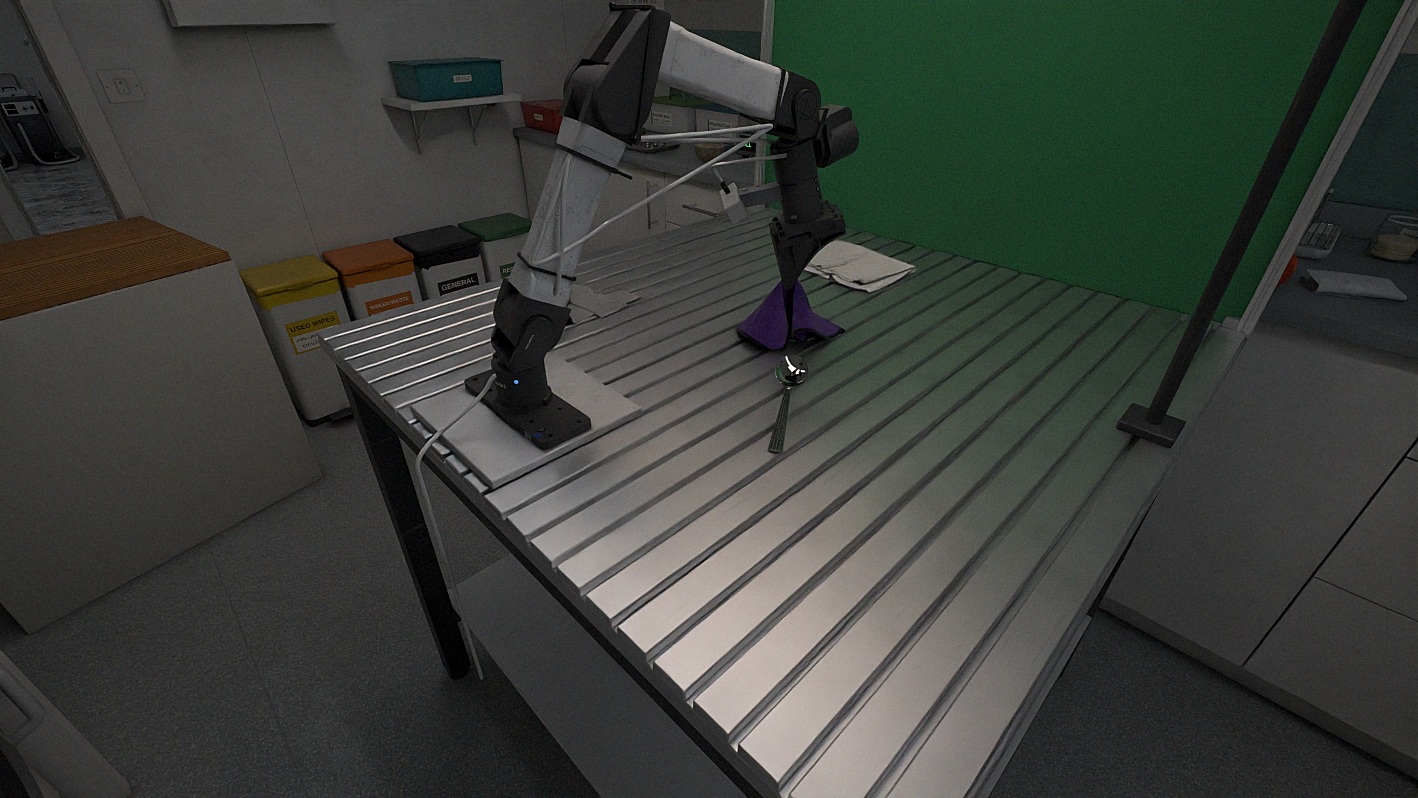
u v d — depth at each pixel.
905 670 0.487
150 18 1.832
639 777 1.051
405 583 1.705
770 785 0.423
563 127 0.670
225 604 1.644
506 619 1.323
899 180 1.334
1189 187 0.989
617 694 1.179
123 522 1.654
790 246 0.894
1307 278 1.165
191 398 1.697
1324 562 1.194
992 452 0.726
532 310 0.697
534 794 1.247
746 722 0.458
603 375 0.878
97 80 1.806
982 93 1.154
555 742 1.336
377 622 1.597
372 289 2.293
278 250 2.288
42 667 1.485
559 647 1.265
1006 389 0.846
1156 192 1.022
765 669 0.488
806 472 0.695
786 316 1.038
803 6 1.342
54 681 1.454
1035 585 0.574
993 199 1.210
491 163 2.719
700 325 1.016
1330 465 1.133
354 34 2.194
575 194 0.672
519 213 2.904
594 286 1.158
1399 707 1.192
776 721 0.452
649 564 0.580
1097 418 0.808
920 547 0.614
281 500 1.992
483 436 0.731
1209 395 0.835
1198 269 1.020
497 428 0.745
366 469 2.127
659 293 1.131
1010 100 1.125
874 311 1.064
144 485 1.668
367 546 1.822
